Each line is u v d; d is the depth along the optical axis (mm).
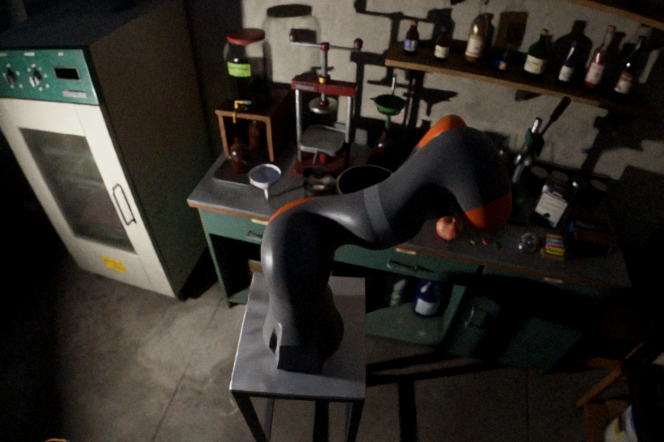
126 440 1638
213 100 1936
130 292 2233
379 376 1968
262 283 1291
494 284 1545
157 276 1956
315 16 1541
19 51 1154
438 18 1439
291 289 846
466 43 1480
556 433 1752
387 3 1444
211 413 1779
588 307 1514
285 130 1824
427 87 1650
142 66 1431
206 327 2112
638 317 1754
